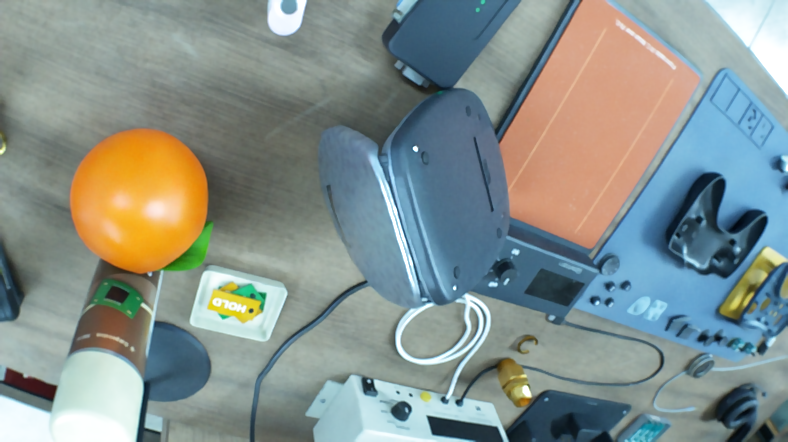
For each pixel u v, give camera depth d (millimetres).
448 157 356
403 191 321
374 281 407
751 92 471
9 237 412
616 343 629
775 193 554
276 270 480
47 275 439
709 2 1210
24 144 375
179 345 496
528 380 575
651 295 592
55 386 984
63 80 358
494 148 421
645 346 648
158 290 411
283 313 506
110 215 311
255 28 371
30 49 339
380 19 384
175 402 546
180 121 395
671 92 446
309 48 386
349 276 497
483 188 397
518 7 395
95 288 365
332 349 541
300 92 402
